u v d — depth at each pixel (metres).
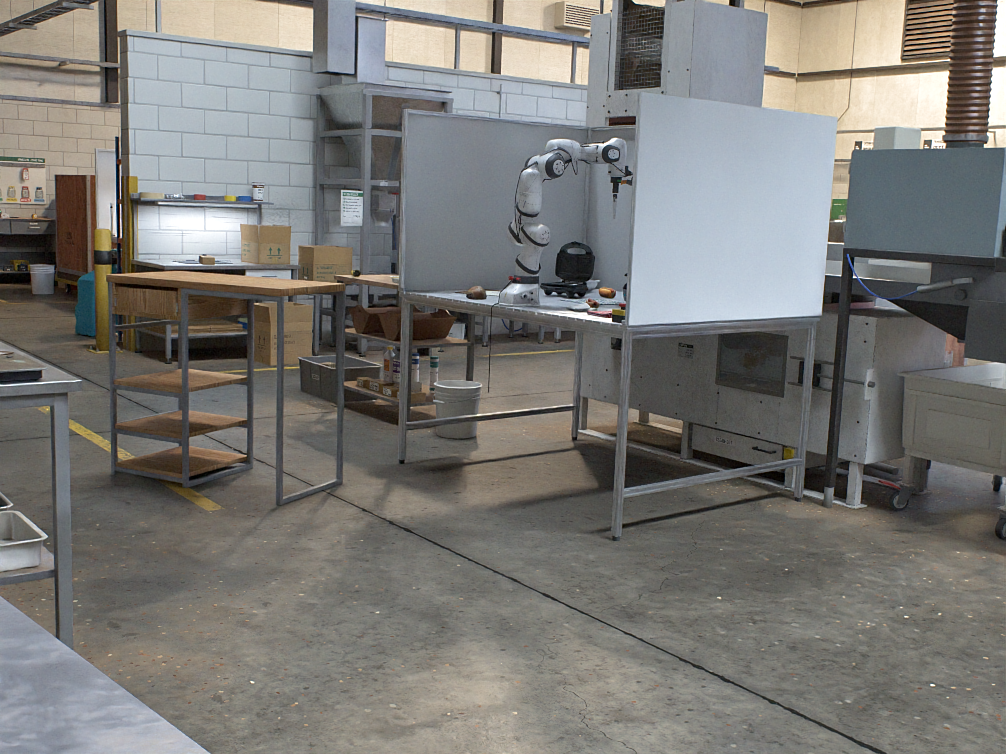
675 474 6.052
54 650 1.200
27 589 3.963
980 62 5.070
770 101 25.653
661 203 4.651
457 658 3.508
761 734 3.076
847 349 5.476
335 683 3.295
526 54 21.418
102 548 4.445
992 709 3.289
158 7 9.608
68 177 14.330
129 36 9.423
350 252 10.174
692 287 4.842
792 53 25.859
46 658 1.172
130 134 9.544
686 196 4.738
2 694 1.063
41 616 3.720
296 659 3.454
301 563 4.356
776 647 3.696
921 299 5.103
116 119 17.072
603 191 6.550
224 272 10.143
